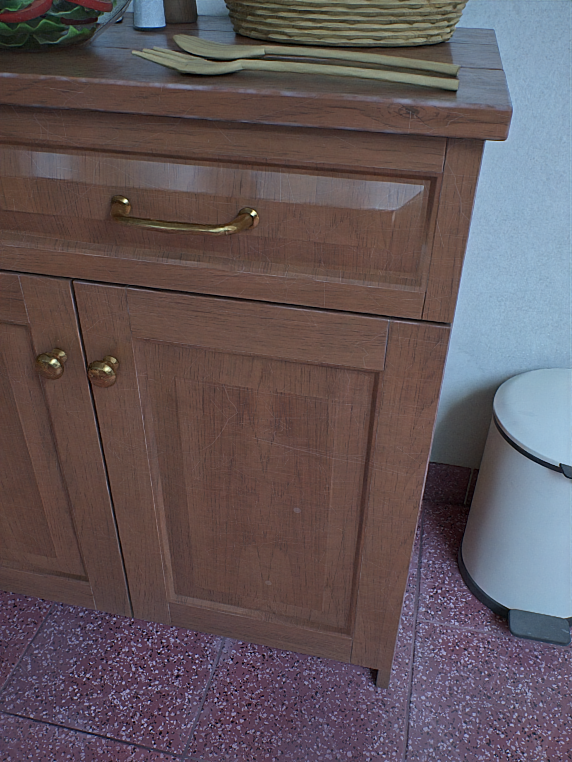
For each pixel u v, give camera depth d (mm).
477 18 890
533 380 1058
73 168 644
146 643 1089
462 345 1163
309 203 609
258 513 848
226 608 978
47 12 650
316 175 600
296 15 712
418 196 589
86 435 836
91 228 676
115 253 683
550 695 1028
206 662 1063
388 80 555
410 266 627
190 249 669
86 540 955
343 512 820
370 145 567
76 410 816
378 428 731
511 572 1085
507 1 872
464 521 1322
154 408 797
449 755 951
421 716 997
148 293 699
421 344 662
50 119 617
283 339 694
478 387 1202
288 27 727
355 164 579
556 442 944
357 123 544
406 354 672
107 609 1040
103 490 887
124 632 1105
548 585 1065
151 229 606
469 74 616
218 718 989
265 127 578
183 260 671
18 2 628
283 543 869
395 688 1033
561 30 877
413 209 596
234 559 908
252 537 876
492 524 1082
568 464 929
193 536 900
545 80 913
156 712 995
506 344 1144
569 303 1079
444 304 633
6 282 732
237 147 593
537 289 1078
